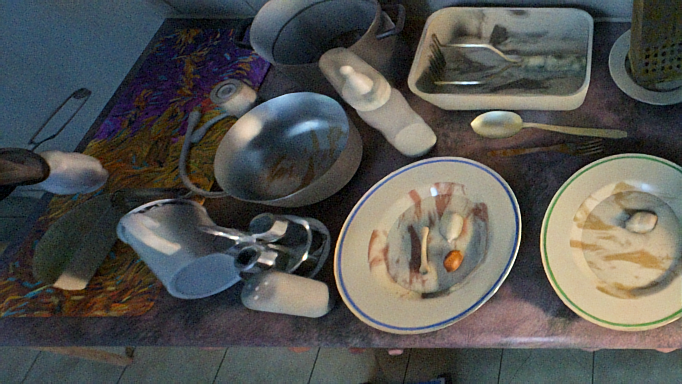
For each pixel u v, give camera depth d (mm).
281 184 571
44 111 1012
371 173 594
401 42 658
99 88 925
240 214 565
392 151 610
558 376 1293
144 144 608
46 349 1127
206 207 569
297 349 751
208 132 618
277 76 670
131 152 602
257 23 583
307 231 507
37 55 825
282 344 501
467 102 608
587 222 552
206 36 702
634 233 545
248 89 551
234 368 1296
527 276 531
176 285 464
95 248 523
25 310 505
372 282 509
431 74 646
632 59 657
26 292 514
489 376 1292
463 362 1309
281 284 435
